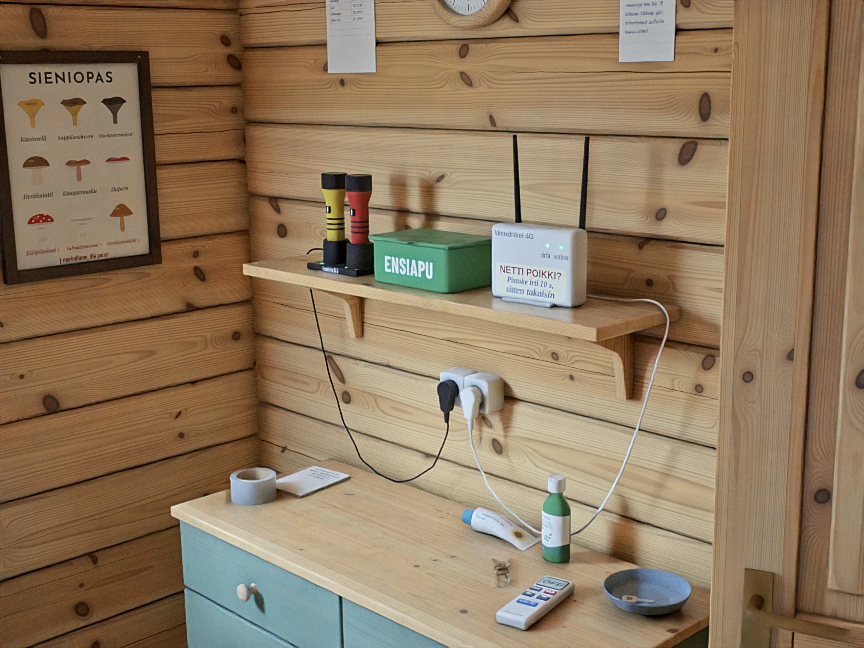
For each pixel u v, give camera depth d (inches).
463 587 76.10
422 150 88.73
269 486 91.49
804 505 56.32
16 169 90.07
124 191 96.78
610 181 76.55
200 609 91.06
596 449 81.02
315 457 104.77
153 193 98.26
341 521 87.58
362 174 87.79
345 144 95.04
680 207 73.00
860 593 55.76
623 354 76.53
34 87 90.14
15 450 93.65
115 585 101.95
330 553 81.78
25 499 95.14
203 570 89.79
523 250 75.41
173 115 99.34
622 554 80.83
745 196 54.27
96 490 99.30
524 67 80.26
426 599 74.44
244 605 86.32
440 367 91.10
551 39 78.36
